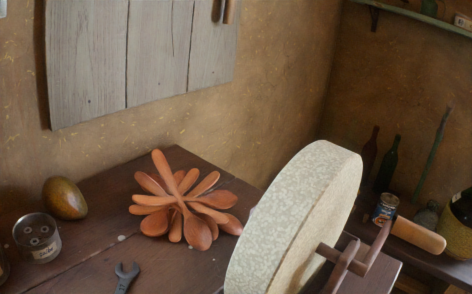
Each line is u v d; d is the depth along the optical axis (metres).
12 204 0.532
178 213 0.583
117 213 0.571
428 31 1.154
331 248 0.333
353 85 1.482
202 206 0.571
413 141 1.362
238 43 0.915
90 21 0.517
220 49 0.832
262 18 0.953
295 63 1.225
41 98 0.518
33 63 0.477
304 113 1.471
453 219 1.020
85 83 0.565
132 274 0.445
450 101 0.818
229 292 0.286
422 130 1.317
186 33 0.718
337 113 1.586
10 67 0.442
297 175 0.279
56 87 0.517
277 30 1.042
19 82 0.468
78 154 0.636
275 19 1.008
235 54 0.888
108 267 0.455
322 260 0.408
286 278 0.287
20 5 0.408
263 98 1.139
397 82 1.332
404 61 1.278
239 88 1.005
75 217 0.515
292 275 0.302
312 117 1.566
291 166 0.287
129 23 0.587
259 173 1.338
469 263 1.009
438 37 1.132
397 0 1.195
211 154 1.024
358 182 0.385
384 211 1.185
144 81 0.681
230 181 0.714
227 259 0.510
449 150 1.249
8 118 0.474
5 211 0.521
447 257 1.049
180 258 0.499
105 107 0.625
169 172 0.568
